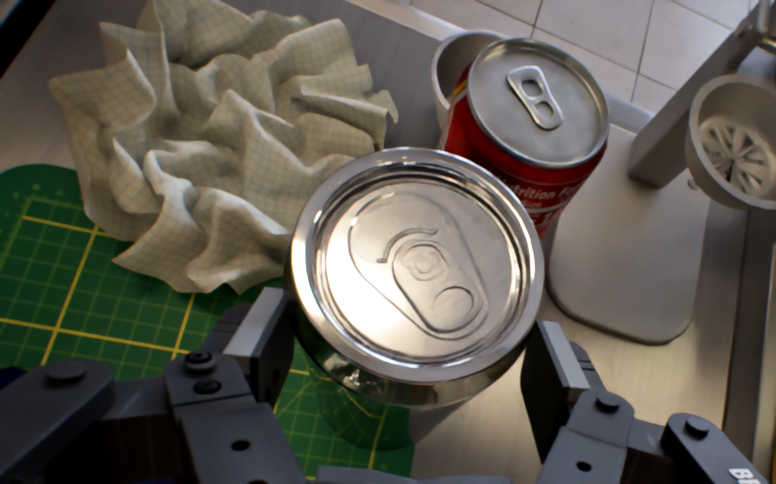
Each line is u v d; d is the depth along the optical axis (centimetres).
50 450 8.1
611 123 38.4
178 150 26.8
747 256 38.2
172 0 27.5
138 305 27.0
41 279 26.1
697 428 11.4
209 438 7.8
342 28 32.1
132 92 24.3
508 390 31.4
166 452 10.0
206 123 28.6
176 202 25.1
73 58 29.5
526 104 22.3
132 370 26.2
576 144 22.7
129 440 9.5
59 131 28.4
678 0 176.4
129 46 24.4
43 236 26.6
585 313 33.1
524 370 16.0
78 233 27.1
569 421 11.0
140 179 25.3
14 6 29.6
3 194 26.6
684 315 35.0
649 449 11.6
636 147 36.1
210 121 28.5
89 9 30.4
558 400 12.6
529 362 15.5
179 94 29.6
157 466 10.0
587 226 34.7
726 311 37.0
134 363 26.3
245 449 8.0
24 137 27.8
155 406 9.7
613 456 9.4
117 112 24.8
